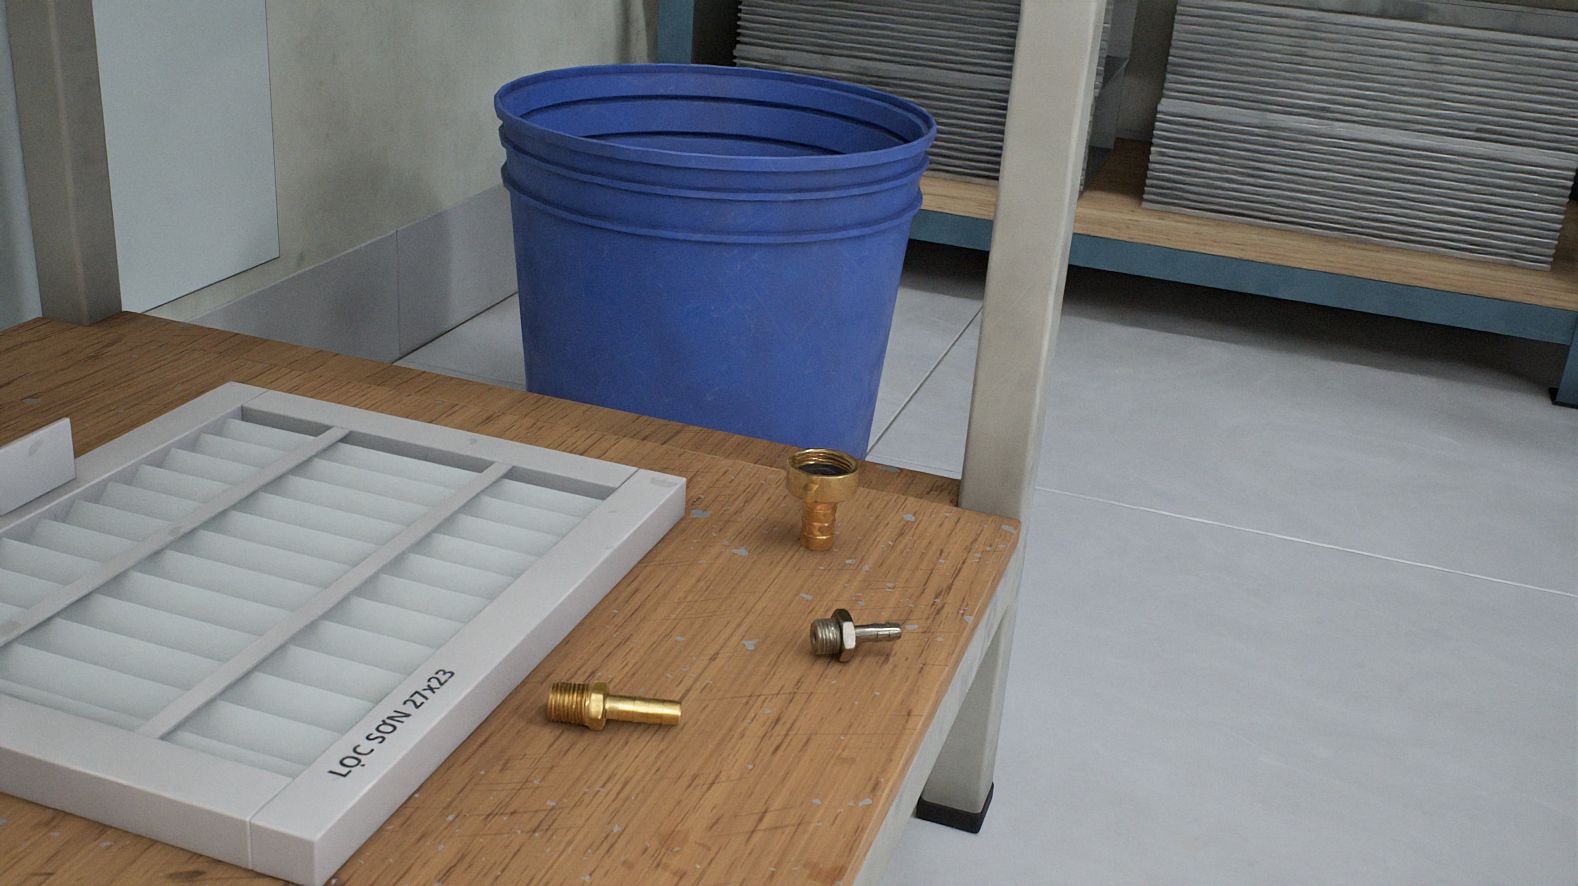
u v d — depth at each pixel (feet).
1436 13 5.240
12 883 1.447
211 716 1.647
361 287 4.010
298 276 3.744
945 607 2.050
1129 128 5.999
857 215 3.153
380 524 2.053
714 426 3.248
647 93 3.782
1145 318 5.047
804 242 3.108
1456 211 4.689
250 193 3.512
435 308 4.383
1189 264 4.782
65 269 2.735
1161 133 4.913
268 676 1.703
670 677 1.848
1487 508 3.858
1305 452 4.106
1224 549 3.545
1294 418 4.326
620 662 1.870
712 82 3.812
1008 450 2.278
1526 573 3.542
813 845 1.580
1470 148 4.616
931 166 5.182
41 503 2.009
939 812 2.532
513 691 1.797
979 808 2.513
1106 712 2.887
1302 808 2.656
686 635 1.938
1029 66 2.077
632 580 2.057
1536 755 2.857
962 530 2.262
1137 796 2.654
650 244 3.076
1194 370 4.627
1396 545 3.629
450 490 2.154
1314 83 4.733
